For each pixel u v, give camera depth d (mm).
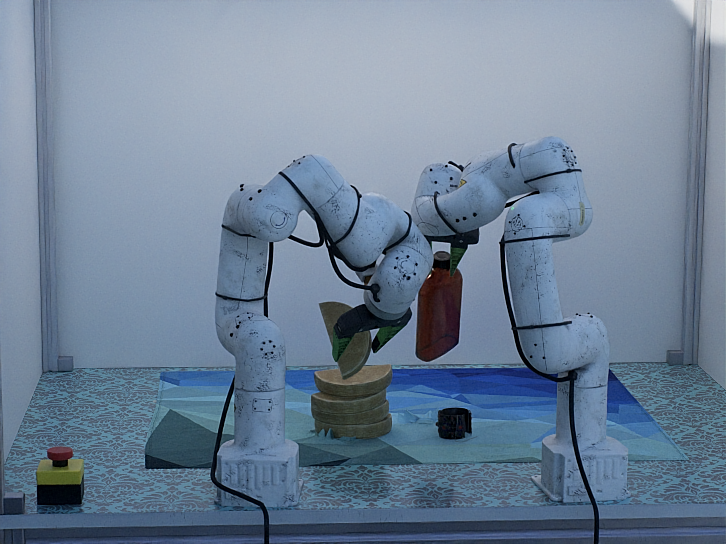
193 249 3779
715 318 3726
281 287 3806
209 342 3815
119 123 3723
